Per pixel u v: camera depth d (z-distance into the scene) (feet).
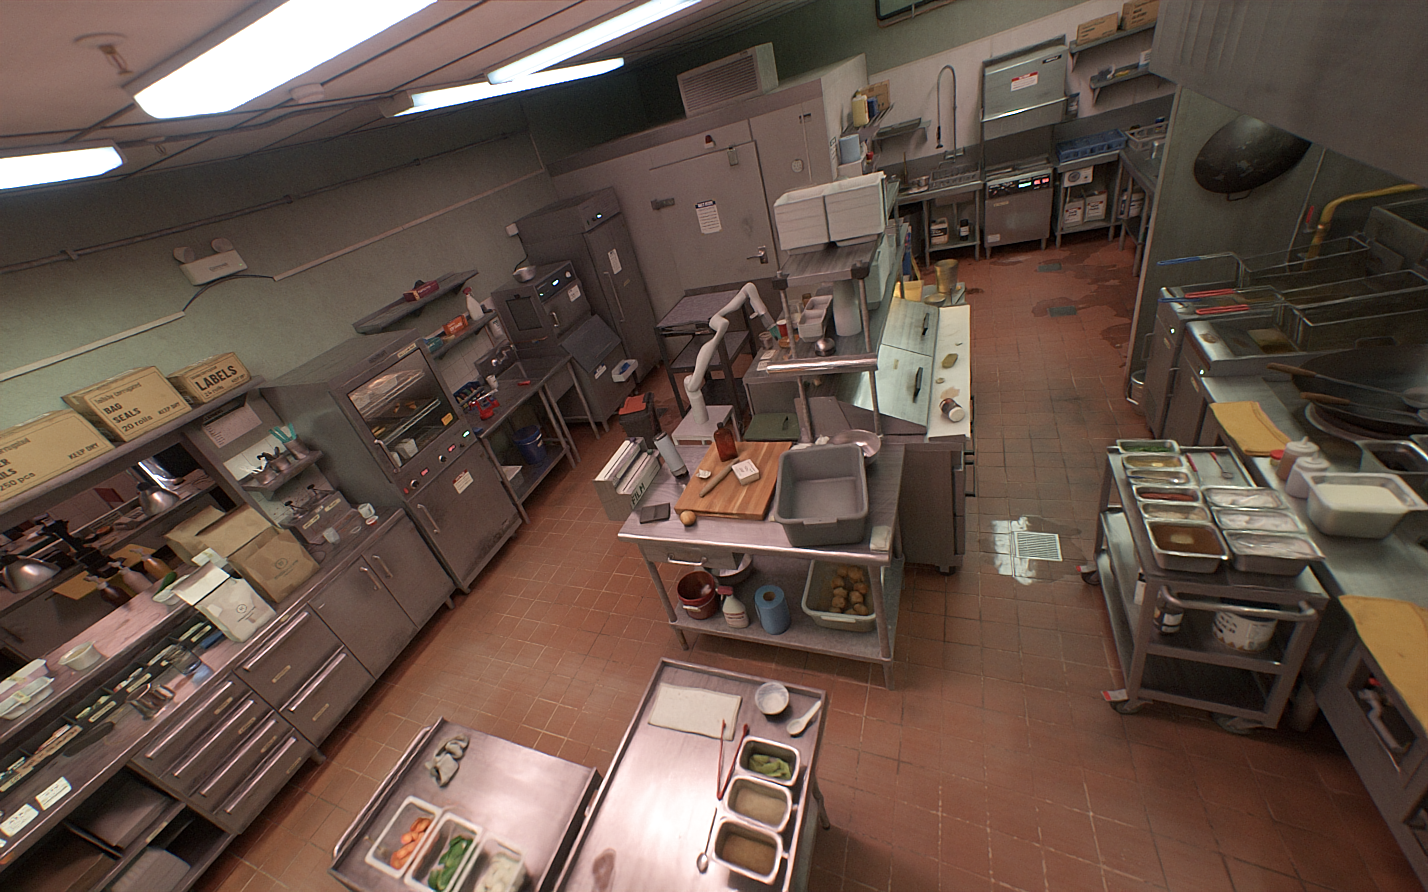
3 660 13.872
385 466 11.199
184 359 10.407
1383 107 4.327
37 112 5.176
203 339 10.653
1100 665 8.084
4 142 5.849
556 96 19.714
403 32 5.895
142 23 3.902
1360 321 8.079
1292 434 7.205
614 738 9.223
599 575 12.643
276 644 9.490
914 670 8.746
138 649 9.843
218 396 10.114
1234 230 10.364
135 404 9.175
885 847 7.004
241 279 11.200
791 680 9.187
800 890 6.245
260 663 9.389
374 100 9.195
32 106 4.989
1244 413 7.639
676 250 18.996
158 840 9.417
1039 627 8.768
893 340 10.607
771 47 16.831
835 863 7.010
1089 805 6.843
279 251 11.802
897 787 7.496
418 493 11.868
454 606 13.111
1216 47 7.044
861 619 8.285
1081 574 9.102
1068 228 19.906
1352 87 4.646
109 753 8.092
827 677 9.060
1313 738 6.903
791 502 8.178
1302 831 6.298
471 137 16.336
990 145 20.826
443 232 15.430
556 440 17.001
